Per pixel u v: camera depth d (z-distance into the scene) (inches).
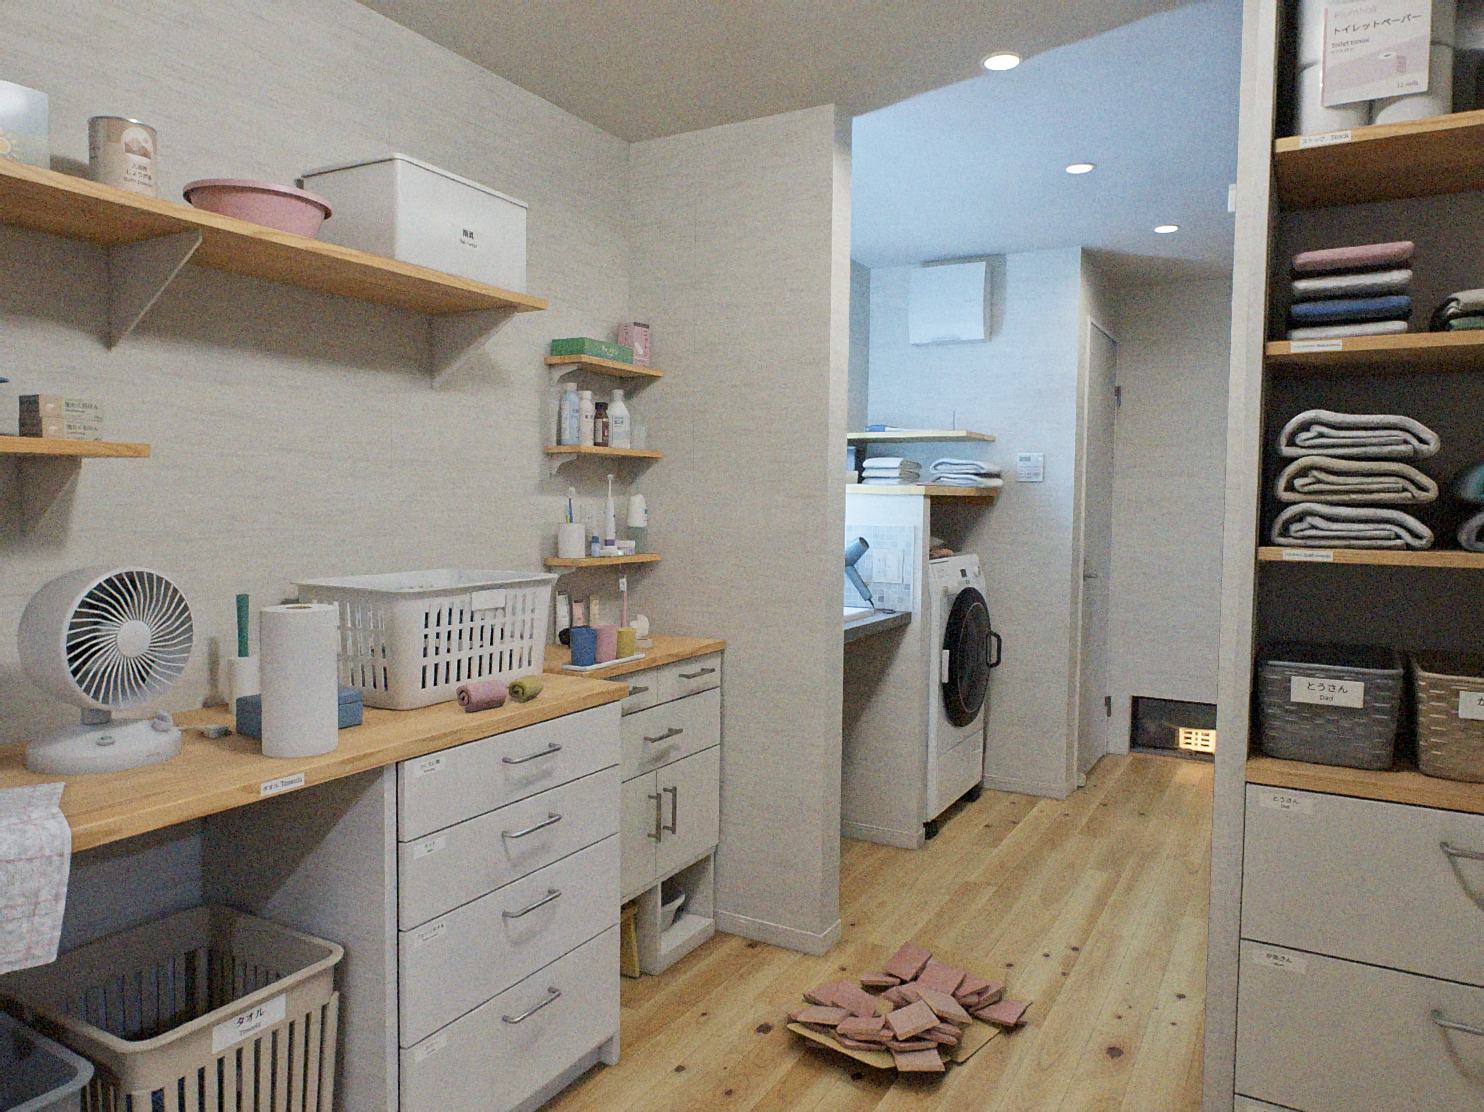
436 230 77.82
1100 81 98.18
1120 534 195.65
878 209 142.80
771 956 108.90
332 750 62.53
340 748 63.23
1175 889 129.01
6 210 58.96
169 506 71.90
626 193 117.04
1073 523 165.08
